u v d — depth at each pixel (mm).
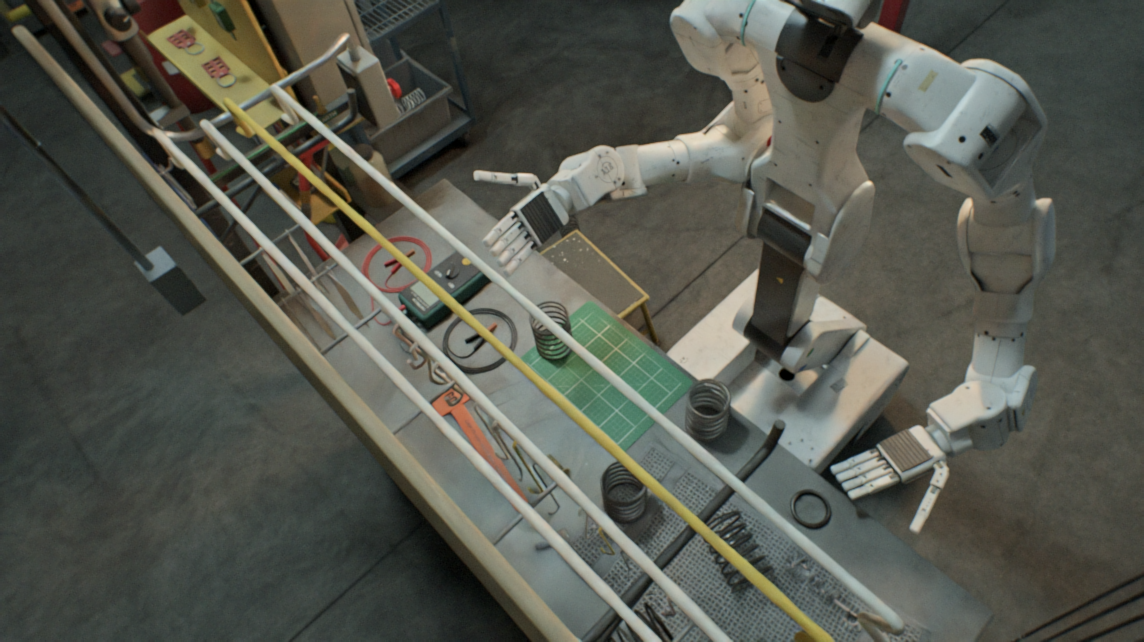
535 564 1264
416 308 1537
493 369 1491
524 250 1212
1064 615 924
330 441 2435
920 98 976
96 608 2189
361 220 930
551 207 1237
